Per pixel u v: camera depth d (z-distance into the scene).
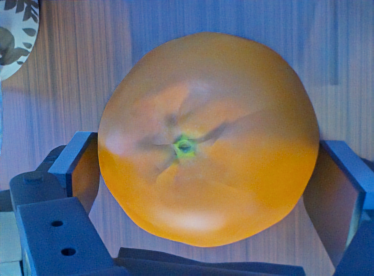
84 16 0.171
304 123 0.107
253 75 0.106
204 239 0.118
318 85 0.138
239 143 0.103
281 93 0.105
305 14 0.137
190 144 0.110
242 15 0.146
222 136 0.105
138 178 0.116
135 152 0.116
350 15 0.132
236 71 0.107
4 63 0.164
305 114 0.108
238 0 0.146
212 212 0.110
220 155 0.106
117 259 0.075
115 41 0.167
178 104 0.111
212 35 0.119
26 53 0.178
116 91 0.130
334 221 0.105
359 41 0.132
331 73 0.136
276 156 0.104
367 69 0.132
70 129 0.181
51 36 0.179
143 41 0.162
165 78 0.113
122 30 0.165
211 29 0.151
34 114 0.188
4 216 0.101
